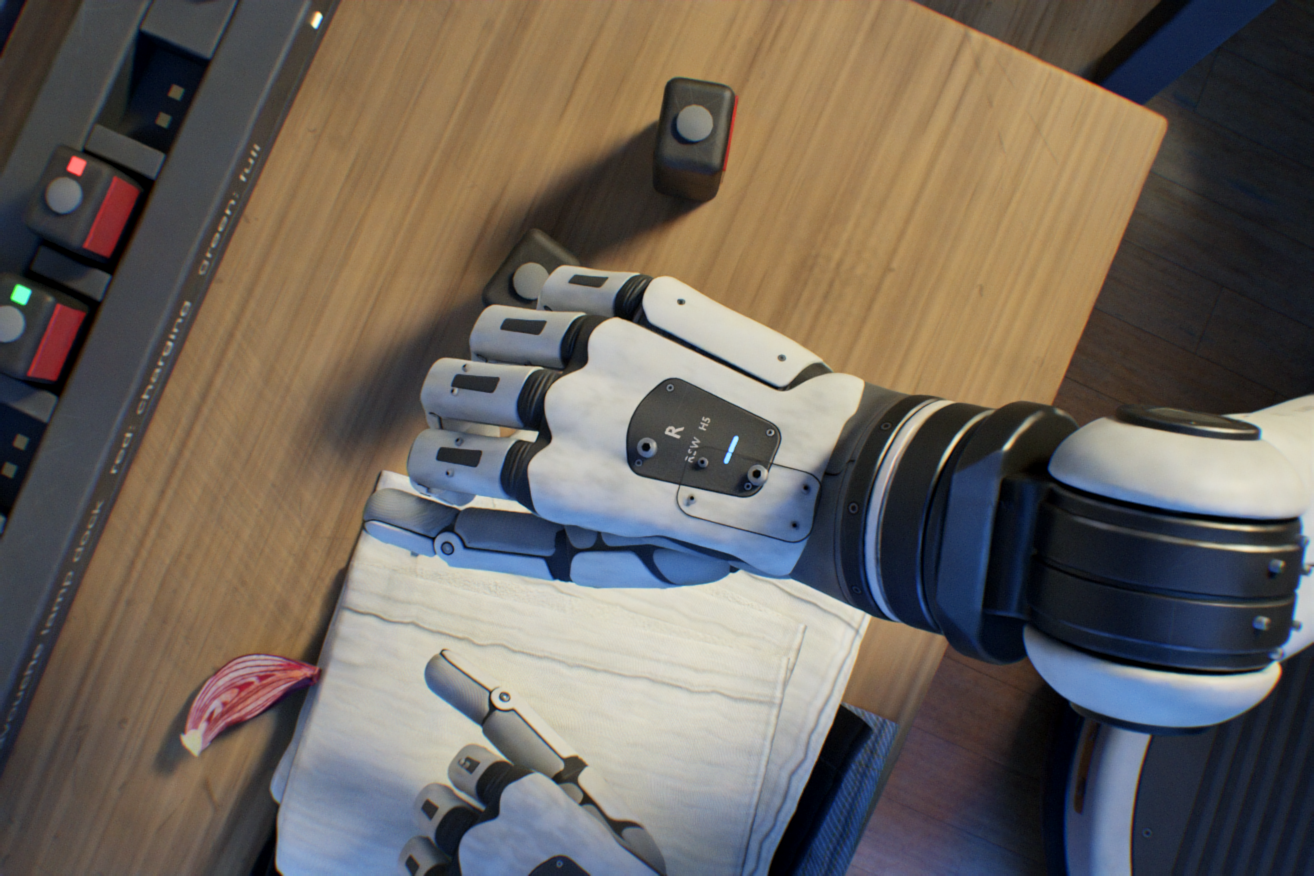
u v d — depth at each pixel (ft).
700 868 2.428
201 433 2.588
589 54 2.606
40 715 2.575
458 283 2.595
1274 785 4.660
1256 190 5.571
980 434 1.662
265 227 2.597
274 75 2.455
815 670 2.517
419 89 2.604
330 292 2.595
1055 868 5.111
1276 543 1.551
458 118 2.603
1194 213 5.568
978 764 5.513
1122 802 4.659
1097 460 1.573
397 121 2.603
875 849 5.505
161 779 2.572
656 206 2.599
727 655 2.496
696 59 2.606
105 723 2.575
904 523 1.676
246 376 2.591
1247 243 5.565
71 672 2.577
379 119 2.603
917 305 2.596
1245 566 1.532
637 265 2.597
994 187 2.601
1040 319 2.596
